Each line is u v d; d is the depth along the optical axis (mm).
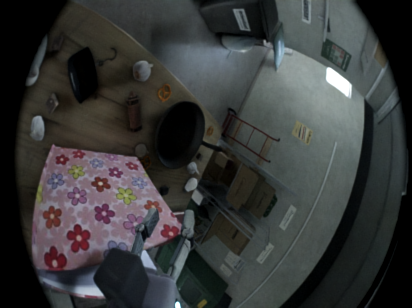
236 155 2615
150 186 325
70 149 185
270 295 1771
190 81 1426
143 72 255
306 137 1930
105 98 238
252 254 2157
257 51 2199
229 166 1998
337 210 1421
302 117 1997
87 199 152
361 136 1162
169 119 456
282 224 1977
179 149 574
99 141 271
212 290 1925
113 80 234
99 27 116
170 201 694
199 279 2036
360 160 1177
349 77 634
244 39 1242
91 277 91
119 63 224
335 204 1467
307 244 1652
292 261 1735
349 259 800
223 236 2239
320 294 1023
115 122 295
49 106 79
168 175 593
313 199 1742
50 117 97
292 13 668
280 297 1650
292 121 2103
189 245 107
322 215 1593
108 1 264
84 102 187
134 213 217
